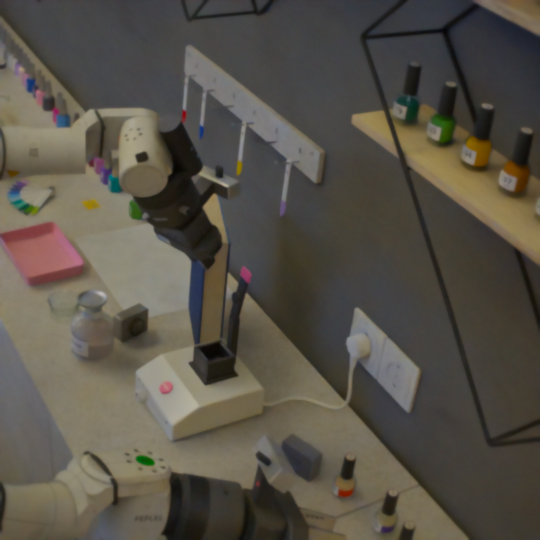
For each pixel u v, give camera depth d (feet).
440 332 4.397
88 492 3.324
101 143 4.411
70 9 7.897
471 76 3.846
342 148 4.789
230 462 4.739
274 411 5.084
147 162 4.203
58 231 6.232
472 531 4.472
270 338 5.605
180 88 6.299
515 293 3.893
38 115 7.797
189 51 5.979
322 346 5.373
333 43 4.657
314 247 5.228
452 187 3.473
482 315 4.108
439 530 4.473
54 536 3.274
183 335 5.552
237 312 4.826
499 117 3.756
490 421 4.200
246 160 5.702
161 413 4.827
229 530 3.562
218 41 5.698
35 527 3.198
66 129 4.294
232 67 5.613
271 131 5.292
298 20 4.886
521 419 4.011
